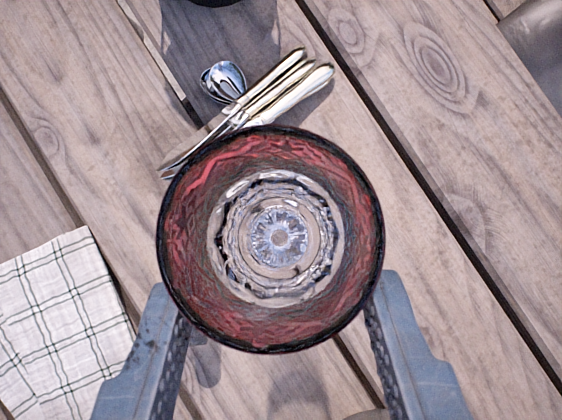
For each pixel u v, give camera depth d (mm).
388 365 97
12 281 350
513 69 358
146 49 373
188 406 358
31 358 345
